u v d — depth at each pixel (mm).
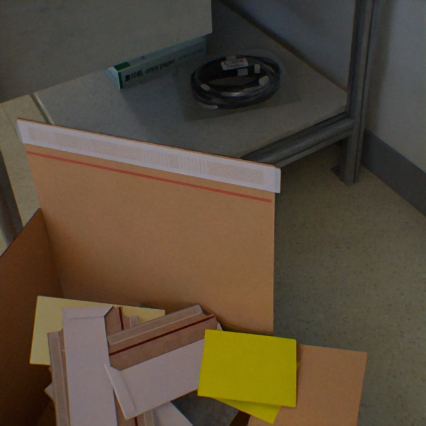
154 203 977
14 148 1891
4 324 1035
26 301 1087
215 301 1055
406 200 1597
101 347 949
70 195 1039
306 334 1305
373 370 1230
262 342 1020
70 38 1095
